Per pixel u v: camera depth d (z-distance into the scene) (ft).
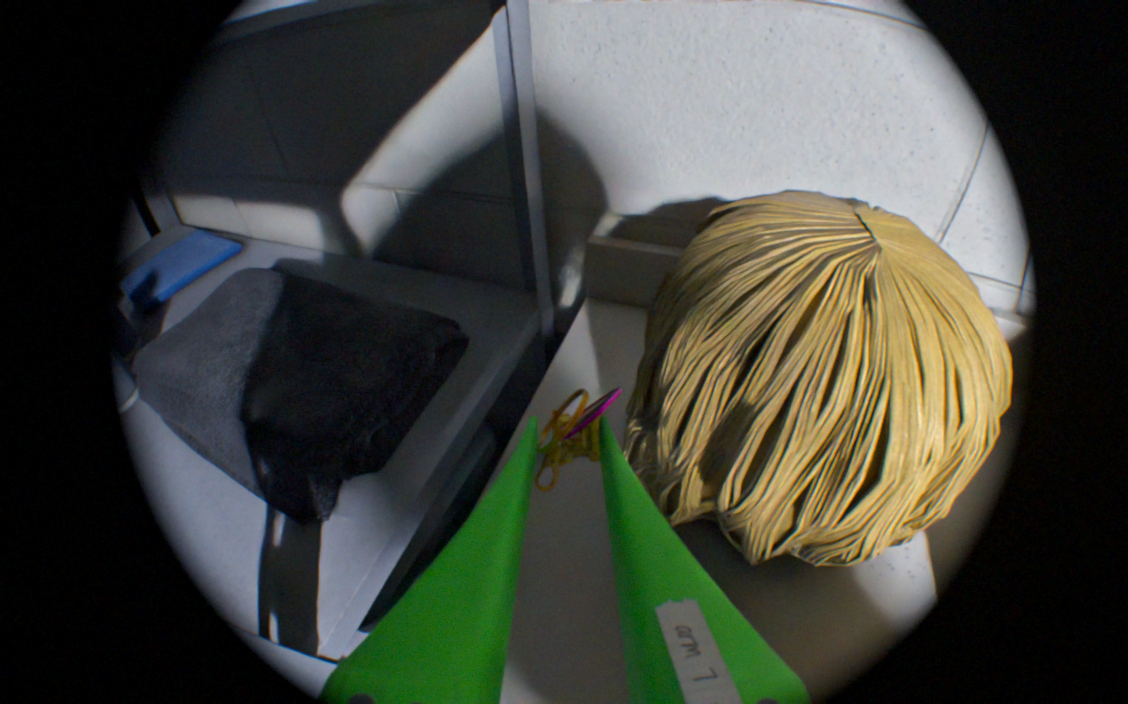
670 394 0.690
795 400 0.493
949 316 0.484
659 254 1.387
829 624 0.745
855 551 0.537
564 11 1.047
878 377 0.453
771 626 0.758
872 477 0.467
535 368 2.177
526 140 1.202
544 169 1.395
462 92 1.304
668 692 0.182
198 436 1.093
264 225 2.191
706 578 0.263
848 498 0.474
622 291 1.547
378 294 1.735
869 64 0.881
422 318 1.303
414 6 1.154
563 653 0.744
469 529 0.312
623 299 1.571
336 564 0.902
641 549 0.293
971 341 0.471
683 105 1.114
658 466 0.824
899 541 0.785
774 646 0.727
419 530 1.464
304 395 1.038
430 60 1.261
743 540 0.630
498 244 1.690
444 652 0.202
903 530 0.657
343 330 1.228
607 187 1.360
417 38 1.223
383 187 1.697
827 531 0.538
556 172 1.387
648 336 0.869
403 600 0.239
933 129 0.910
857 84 0.922
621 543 0.311
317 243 2.120
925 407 0.441
